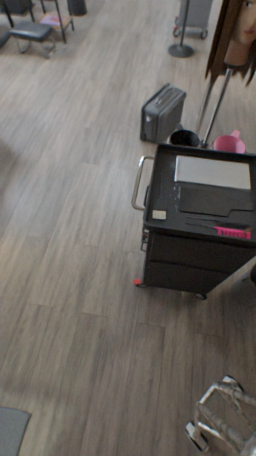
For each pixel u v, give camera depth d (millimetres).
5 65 2660
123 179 1897
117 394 1215
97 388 1226
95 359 1289
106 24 3174
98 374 1256
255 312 1421
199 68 2693
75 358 1290
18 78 2543
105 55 2796
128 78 2576
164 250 833
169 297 1455
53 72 2608
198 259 855
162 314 1407
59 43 2913
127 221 1710
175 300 1447
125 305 1428
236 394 786
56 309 1411
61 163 1968
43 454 1101
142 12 3367
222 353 1313
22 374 1251
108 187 1856
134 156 2020
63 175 1907
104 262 1557
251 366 1285
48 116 2252
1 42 2844
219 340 1344
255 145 2107
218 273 984
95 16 3283
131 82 2541
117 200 1798
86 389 1224
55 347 1314
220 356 1306
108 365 1277
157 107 1818
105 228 1680
